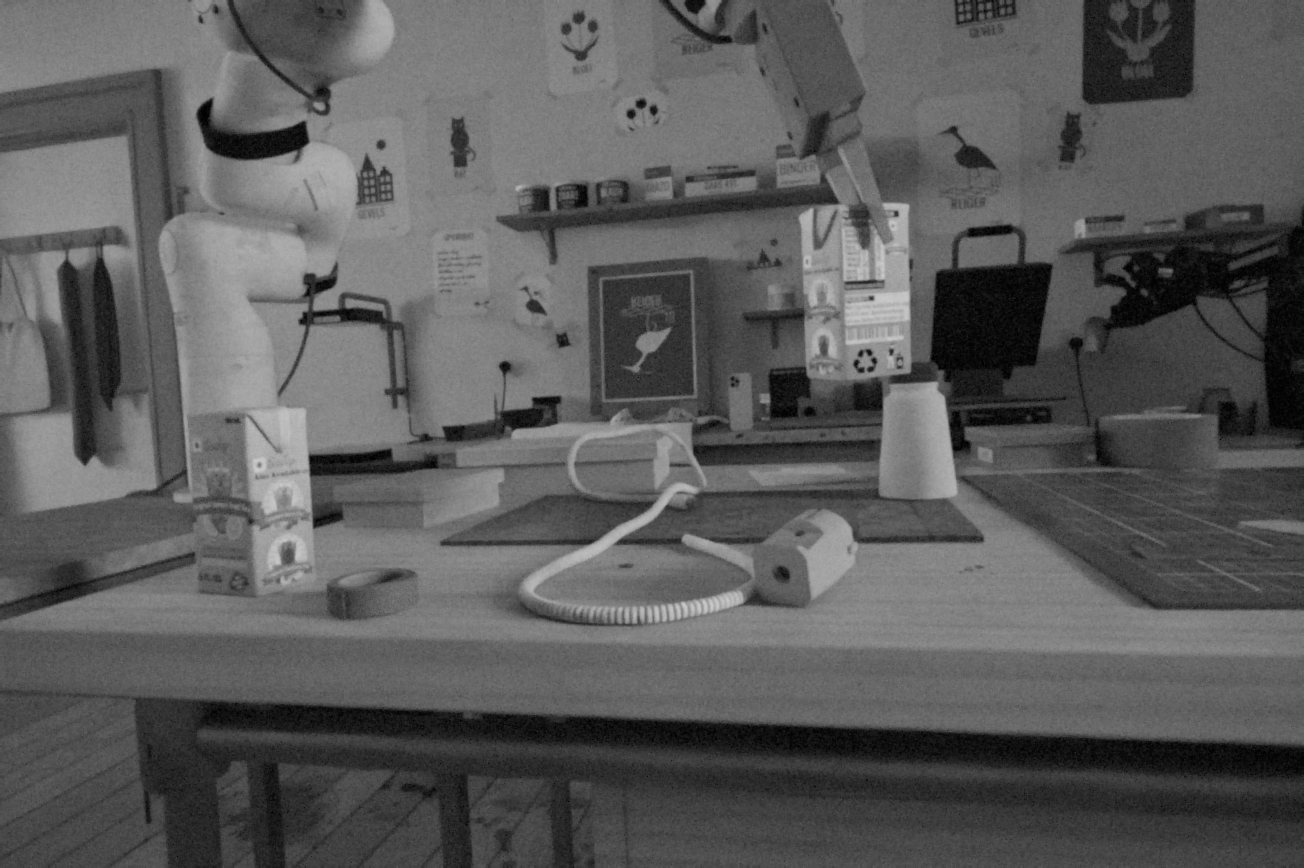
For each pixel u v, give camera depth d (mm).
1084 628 317
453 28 2746
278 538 446
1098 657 295
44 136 3140
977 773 344
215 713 435
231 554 440
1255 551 410
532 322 2751
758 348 2595
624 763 376
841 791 357
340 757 409
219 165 787
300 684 368
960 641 309
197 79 2969
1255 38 2249
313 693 367
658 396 2565
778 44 438
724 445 1988
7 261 3248
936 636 316
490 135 2741
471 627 360
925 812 377
